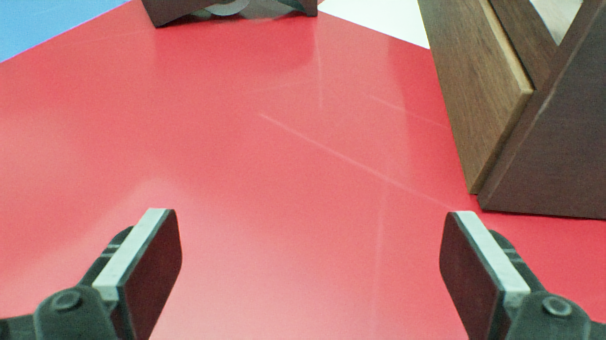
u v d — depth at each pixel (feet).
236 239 0.732
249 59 1.107
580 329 0.246
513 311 0.283
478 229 0.356
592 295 0.685
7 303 0.637
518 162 0.682
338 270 0.699
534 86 0.641
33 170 0.820
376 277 0.693
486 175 0.774
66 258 0.693
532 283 0.310
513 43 0.697
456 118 0.915
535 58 0.623
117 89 1.001
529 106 0.631
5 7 1.249
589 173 0.690
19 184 0.795
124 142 0.882
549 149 0.656
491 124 0.733
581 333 0.243
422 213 0.786
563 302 0.260
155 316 0.350
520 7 0.680
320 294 0.669
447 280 0.392
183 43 1.147
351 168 0.857
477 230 0.354
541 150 0.659
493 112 0.728
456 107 0.920
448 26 1.016
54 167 0.827
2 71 1.033
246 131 0.919
